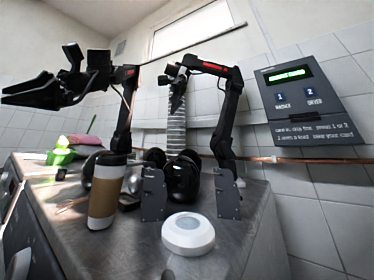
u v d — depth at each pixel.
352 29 0.513
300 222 0.367
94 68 0.332
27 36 1.373
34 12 1.494
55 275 0.140
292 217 0.381
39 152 0.723
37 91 0.216
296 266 0.328
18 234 0.234
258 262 0.185
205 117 0.736
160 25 1.593
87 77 0.315
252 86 0.667
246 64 0.740
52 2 1.636
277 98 0.493
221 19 1.106
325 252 0.313
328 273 0.294
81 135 0.789
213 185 0.403
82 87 0.300
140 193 0.298
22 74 1.244
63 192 0.300
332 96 0.401
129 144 0.502
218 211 0.239
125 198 0.278
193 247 0.156
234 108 0.540
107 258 0.144
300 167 0.429
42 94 0.228
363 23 0.498
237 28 0.886
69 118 1.442
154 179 0.258
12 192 0.364
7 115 1.063
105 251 0.153
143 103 1.084
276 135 0.444
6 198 0.376
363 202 0.318
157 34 1.588
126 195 0.295
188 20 1.363
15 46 1.264
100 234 0.182
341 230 0.317
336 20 0.568
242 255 0.159
